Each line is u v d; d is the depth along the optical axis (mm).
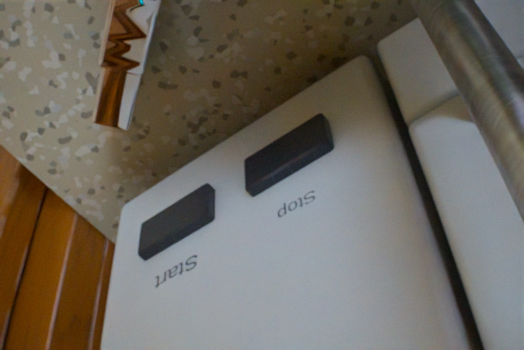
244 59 245
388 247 161
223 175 229
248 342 169
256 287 181
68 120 256
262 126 235
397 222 165
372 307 152
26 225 294
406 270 153
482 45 115
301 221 188
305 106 226
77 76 245
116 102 208
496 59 111
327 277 167
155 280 213
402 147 187
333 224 179
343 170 191
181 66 245
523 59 174
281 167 204
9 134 259
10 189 298
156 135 263
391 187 174
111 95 207
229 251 199
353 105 209
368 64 222
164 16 233
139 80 205
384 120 196
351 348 148
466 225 150
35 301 257
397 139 189
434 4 133
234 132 264
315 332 158
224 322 180
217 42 240
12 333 252
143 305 208
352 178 187
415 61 204
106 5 229
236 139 240
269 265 184
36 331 241
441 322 138
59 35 235
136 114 256
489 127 103
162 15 233
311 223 185
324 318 159
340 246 172
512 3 193
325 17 236
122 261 234
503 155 97
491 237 144
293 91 254
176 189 243
